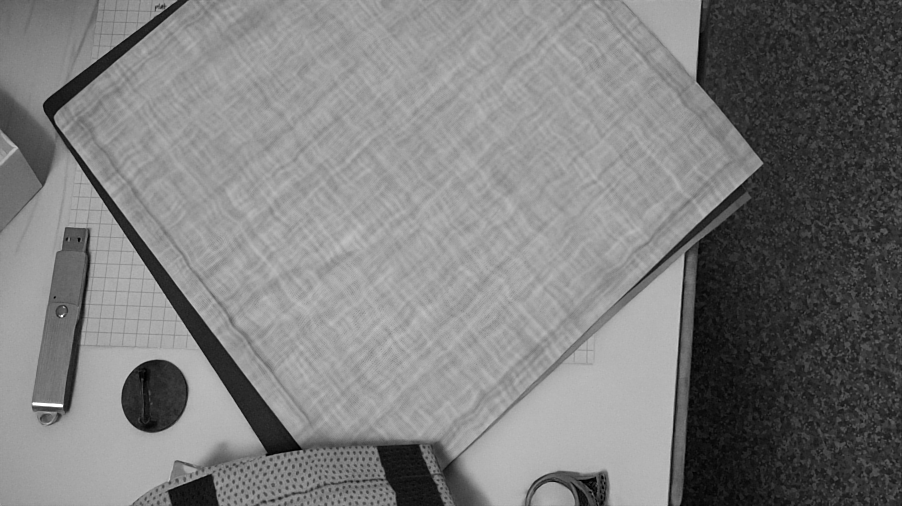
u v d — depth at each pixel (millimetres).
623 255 597
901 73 1271
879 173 1242
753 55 1281
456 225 604
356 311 593
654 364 586
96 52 639
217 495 542
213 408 587
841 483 1159
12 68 638
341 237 604
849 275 1214
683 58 629
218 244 604
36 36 643
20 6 648
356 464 551
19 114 631
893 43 1280
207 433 584
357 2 638
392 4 637
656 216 602
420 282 596
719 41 1286
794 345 1197
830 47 1281
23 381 593
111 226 612
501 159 612
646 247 598
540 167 611
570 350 587
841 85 1269
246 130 620
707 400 1184
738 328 1203
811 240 1225
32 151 625
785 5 1295
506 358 585
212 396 588
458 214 605
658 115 617
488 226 603
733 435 1174
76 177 620
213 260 602
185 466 549
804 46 1282
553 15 633
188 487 543
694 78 626
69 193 619
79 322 599
